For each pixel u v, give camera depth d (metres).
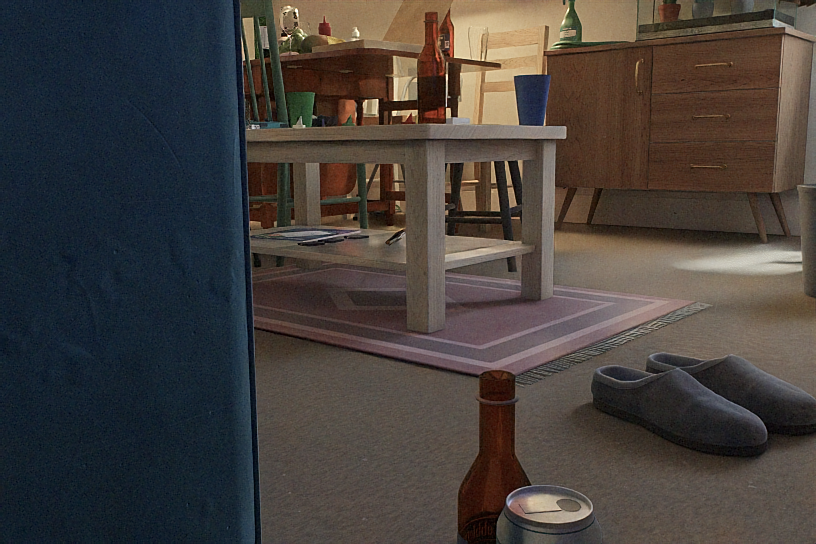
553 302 1.982
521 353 1.503
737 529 0.829
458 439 1.085
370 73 3.653
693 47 3.144
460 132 1.654
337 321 1.793
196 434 0.521
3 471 0.426
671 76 3.213
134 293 0.477
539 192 1.968
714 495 0.908
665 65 3.223
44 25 0.424
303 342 1.629
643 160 3.330
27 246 0.425
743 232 3.506
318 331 1.698
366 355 1.523
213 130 0.511
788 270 2.473
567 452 1.036
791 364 1.436
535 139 1.952
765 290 2.147
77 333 0.451
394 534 0.823
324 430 1.125
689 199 3.640
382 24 4.705
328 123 2.875
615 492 0.917
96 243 0.456
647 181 3.334
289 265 2.663
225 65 0.521
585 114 3.474
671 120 3.234
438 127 1.597
